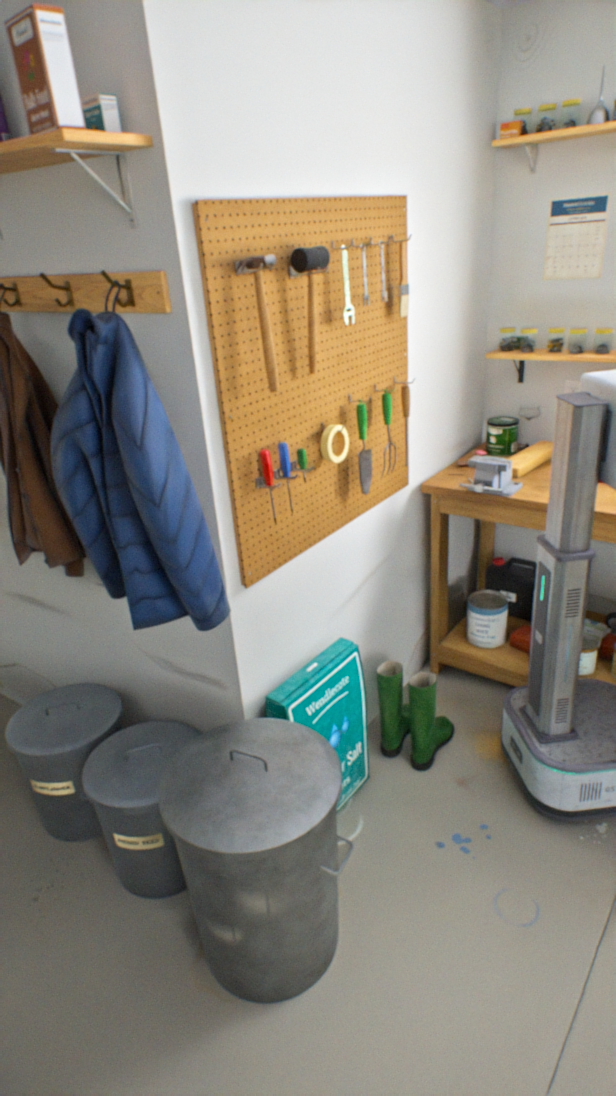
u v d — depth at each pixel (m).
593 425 1.791
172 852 2.019
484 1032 1.690
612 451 1.815
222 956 1.744
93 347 1.542
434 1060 1.642
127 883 2.095
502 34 2.477
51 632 2.595
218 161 1.546
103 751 2.096
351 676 2.236
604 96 2.370
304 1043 1.695
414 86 2.110
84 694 2.362
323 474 2.088
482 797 2.358
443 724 2.631
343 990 1.802
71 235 1.691
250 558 1.882
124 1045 1.724
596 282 2.594
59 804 2.231
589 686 2.447
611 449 1.819
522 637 2.829
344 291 1.920
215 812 1.581
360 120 1.929
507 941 1.891
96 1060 1.699
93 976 1.889
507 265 2.758
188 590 1.680
